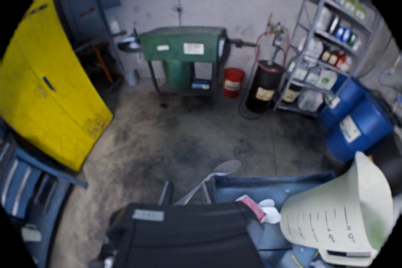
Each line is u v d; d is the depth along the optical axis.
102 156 1.271
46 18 0.345
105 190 1.038
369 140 0.756
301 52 1.012
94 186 1.047
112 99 1.933
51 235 0.590
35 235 0.393
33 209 0.550
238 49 1.570
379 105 0.720
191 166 1.245
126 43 1.406
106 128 1.532
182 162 1.270
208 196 0.113
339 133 1.149
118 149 1.339
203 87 1.744
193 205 0.084
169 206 0.081
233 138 1.452
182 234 0.060
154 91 2.017
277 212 0.306
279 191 0.345
